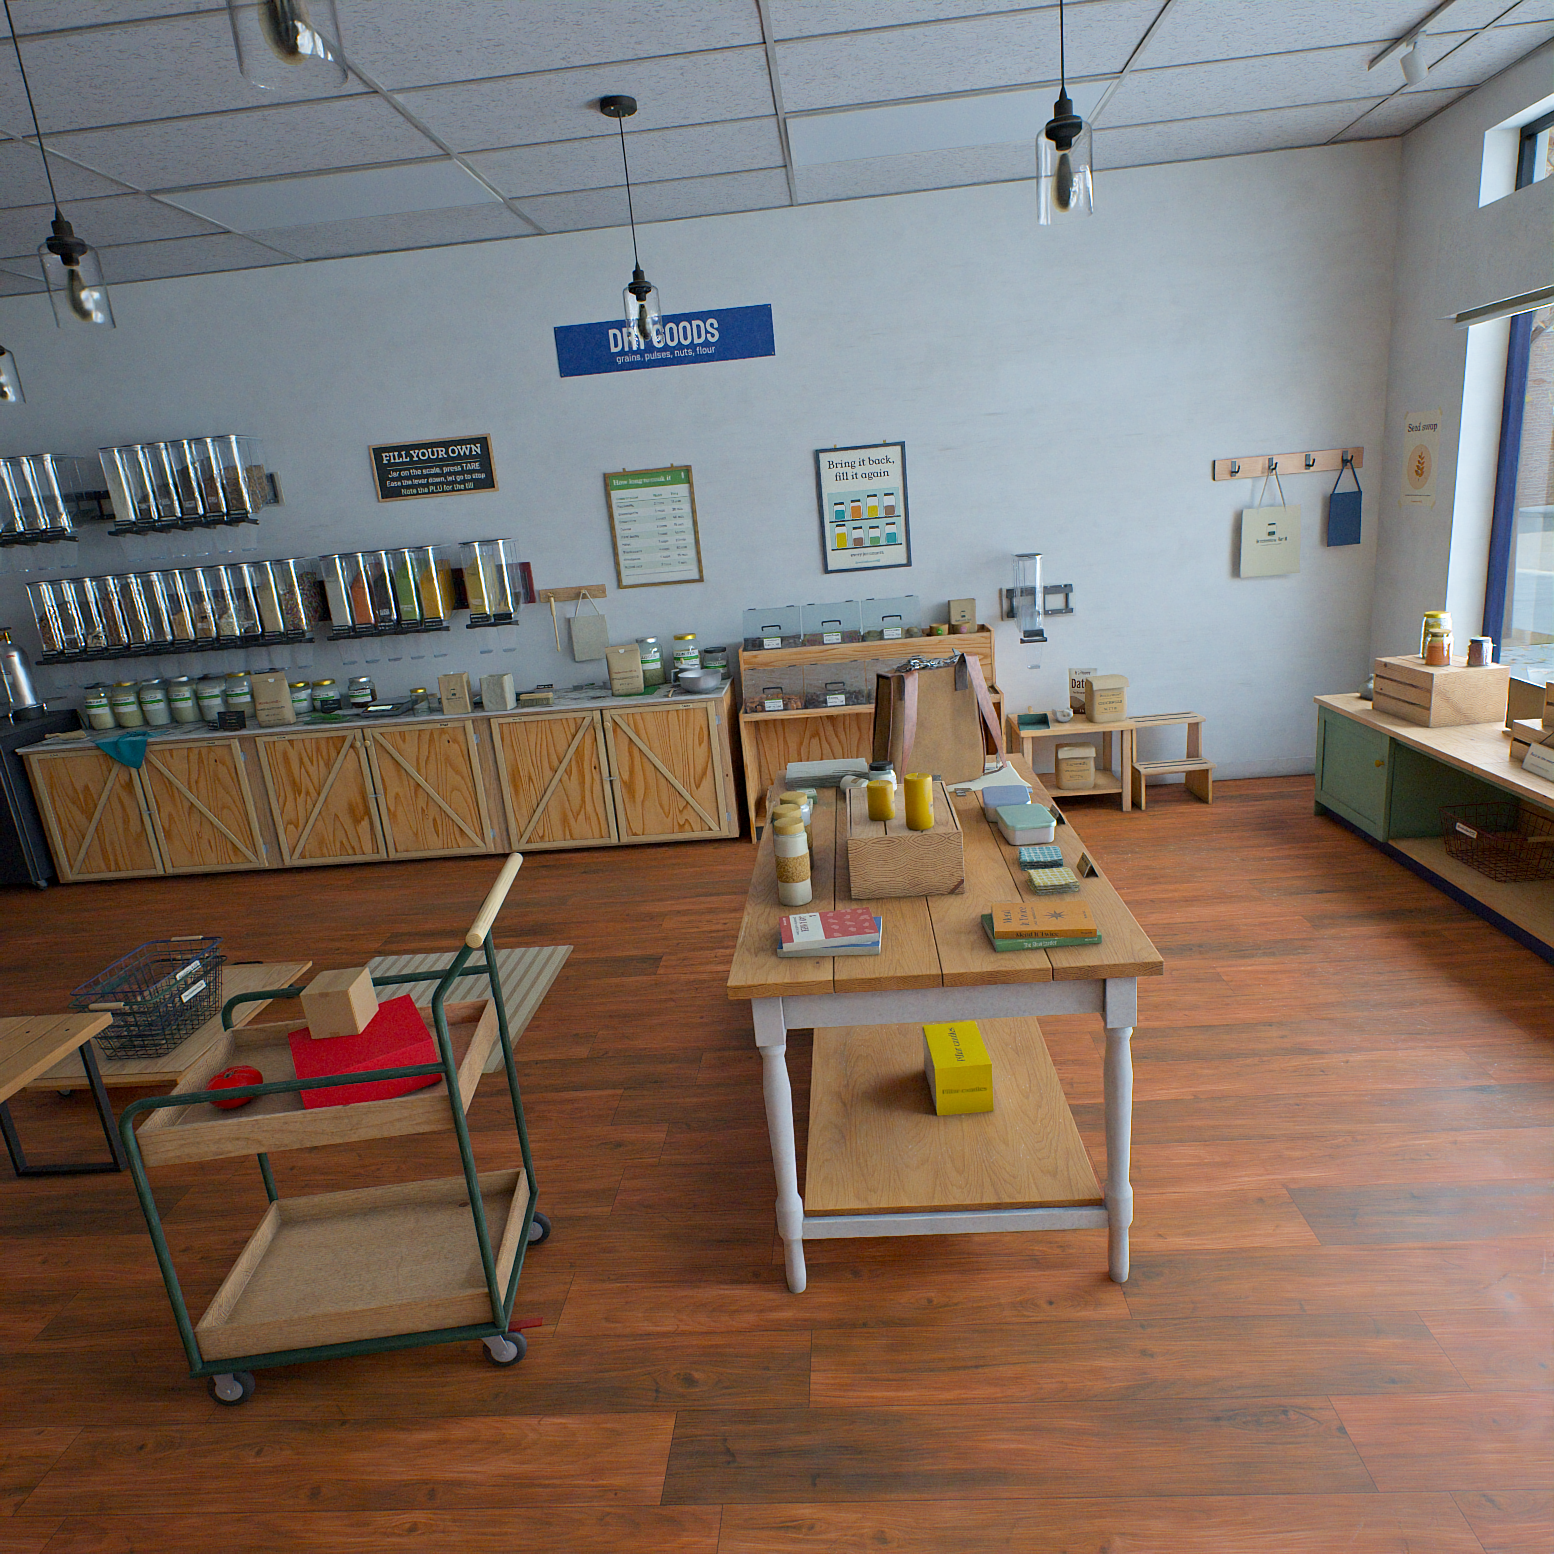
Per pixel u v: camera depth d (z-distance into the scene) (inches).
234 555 215.97
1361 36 137.69
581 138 147.98
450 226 185.69
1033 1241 91.19
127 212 162.01
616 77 128.78
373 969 160.82
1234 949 141.88
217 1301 82.13
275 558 215.68
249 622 207.39
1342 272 190.30
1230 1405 73.65
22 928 194.78
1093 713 199.99
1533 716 146.14
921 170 178.33
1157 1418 73.17
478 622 204.29
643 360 200.88
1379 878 160.67
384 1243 90.10
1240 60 141.44
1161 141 174.55
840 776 127.90
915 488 204.86
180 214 165.30
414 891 195.10
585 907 179.13
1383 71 151.50
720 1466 72.60
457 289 199.40
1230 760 216.36
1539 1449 68.40
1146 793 212.96
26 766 209.49
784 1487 70.62
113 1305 93.83
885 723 119.54
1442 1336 77.69
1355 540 200.91
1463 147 166.80
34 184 146.44
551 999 145.86
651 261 196.16
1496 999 123.25
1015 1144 92.26
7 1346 90.06
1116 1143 81.96
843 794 124.64
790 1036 129.80
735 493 207.01
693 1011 138.57
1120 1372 77.17
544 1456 74.65
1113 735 216.26
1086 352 196.37
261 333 203.58
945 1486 69.64
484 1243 78.22
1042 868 95.05
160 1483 75.35
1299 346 194.09
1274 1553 63.46
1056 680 213.76
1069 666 212.82
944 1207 85.49
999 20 122.91
